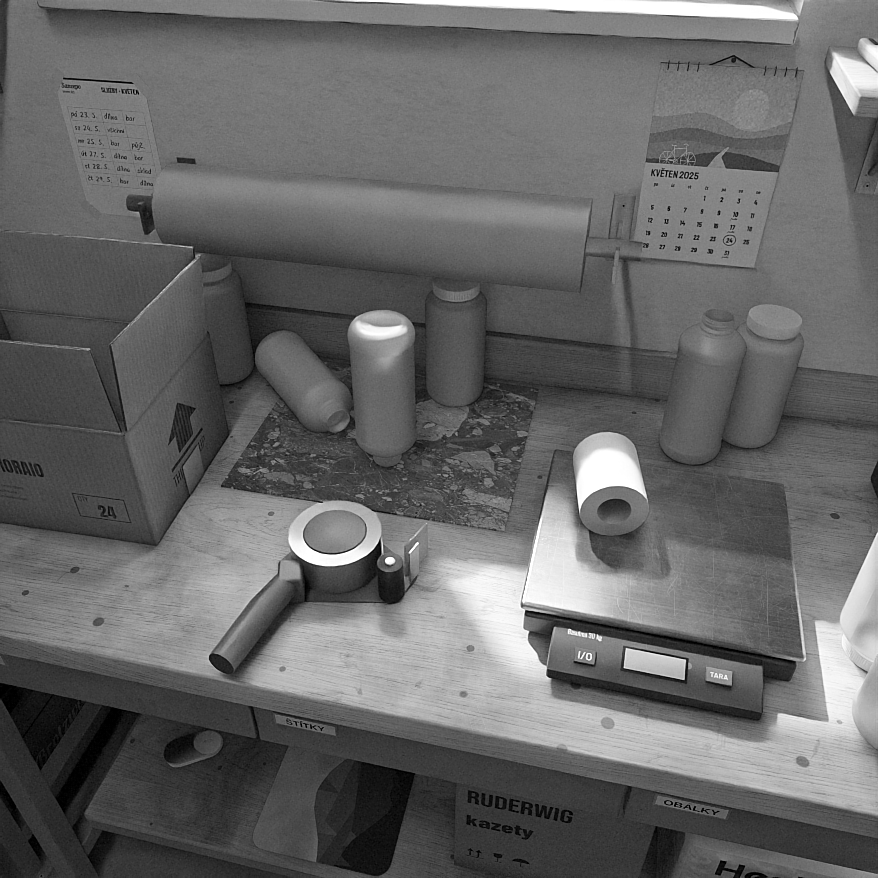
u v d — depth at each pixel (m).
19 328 1.173
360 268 1.109
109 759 1.783
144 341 0.934
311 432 1.224
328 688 0.873
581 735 0.829
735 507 1.022
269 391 1.315
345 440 1.209
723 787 0.792
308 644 0.919
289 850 1.427
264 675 0.887
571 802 0.947
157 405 0.997
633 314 1.238
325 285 1.331
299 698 0.868
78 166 1.301
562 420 1.253
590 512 0.960
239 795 1.510
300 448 1.194
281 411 1.267
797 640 0.859
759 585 0.920
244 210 1.081
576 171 1.129
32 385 0.902
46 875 1.585
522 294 1.260
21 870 1.534
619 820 1.214
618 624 0.881
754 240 1.124
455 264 1.053
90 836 1.518
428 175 1.180
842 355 1.201
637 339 1.261
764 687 0.874
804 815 0.789
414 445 1.199
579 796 0.936
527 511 1.092
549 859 1.328
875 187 1.050
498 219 1.020
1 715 1.224
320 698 0.864
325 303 1.352
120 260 1.077
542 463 1.171
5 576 1.000
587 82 1.057
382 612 0.956
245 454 1.183
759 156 1.058
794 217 1.099
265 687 0.875
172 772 1.546
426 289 1.293
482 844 1.345
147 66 1.178
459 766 0.955
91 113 1.241
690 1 1.024
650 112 1.062
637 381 1.285
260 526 1.069
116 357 0.879
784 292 1.164
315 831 1.454
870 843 0.863
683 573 0.934
